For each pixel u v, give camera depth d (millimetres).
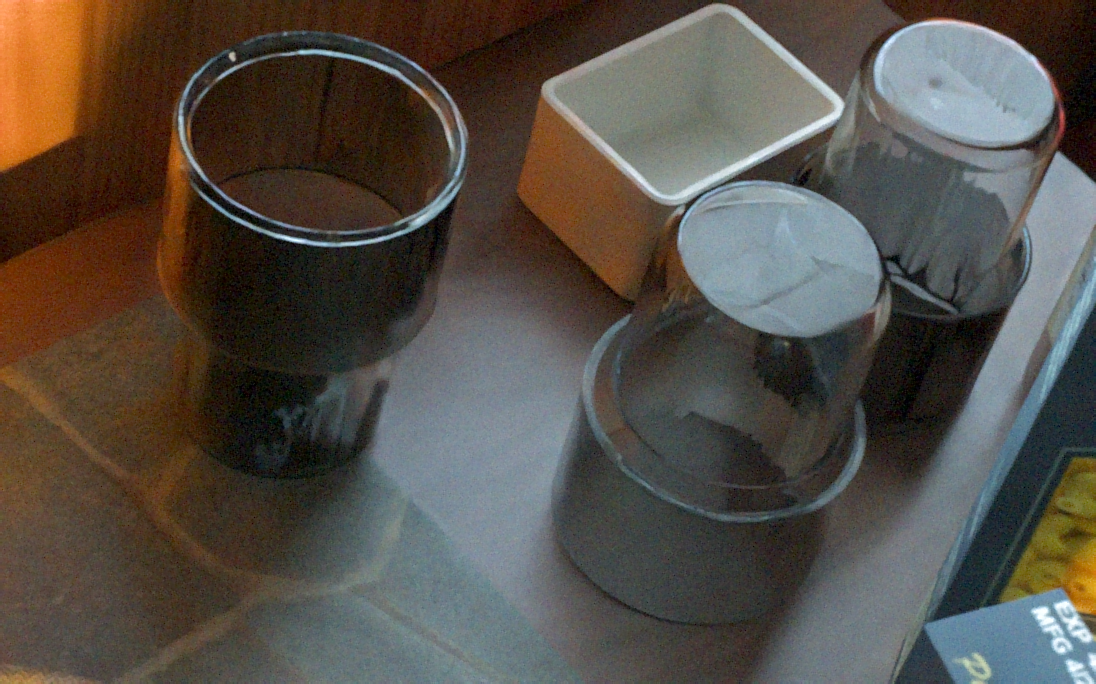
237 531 742
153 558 730
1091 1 1368
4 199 838
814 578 770
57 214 864
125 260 804
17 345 774
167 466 753
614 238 818
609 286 833
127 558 729
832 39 938
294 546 742
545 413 794
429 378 795
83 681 693
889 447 811
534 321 819
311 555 741
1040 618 528
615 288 829
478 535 758
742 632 752
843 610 764
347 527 750
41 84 811
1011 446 664
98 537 732
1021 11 1311
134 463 752
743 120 878
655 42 845
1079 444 631
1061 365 618
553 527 765
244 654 715
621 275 823
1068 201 903
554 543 761
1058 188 907
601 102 848
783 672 745
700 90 887
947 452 814
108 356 776
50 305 787
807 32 938
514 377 802
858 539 784
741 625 754
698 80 883
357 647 723
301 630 724
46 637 706
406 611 734
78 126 839
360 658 721
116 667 704
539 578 752
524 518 766
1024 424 652
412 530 754
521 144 871
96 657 705
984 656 519
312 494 756
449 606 738
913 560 782
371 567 742
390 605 735
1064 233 892
